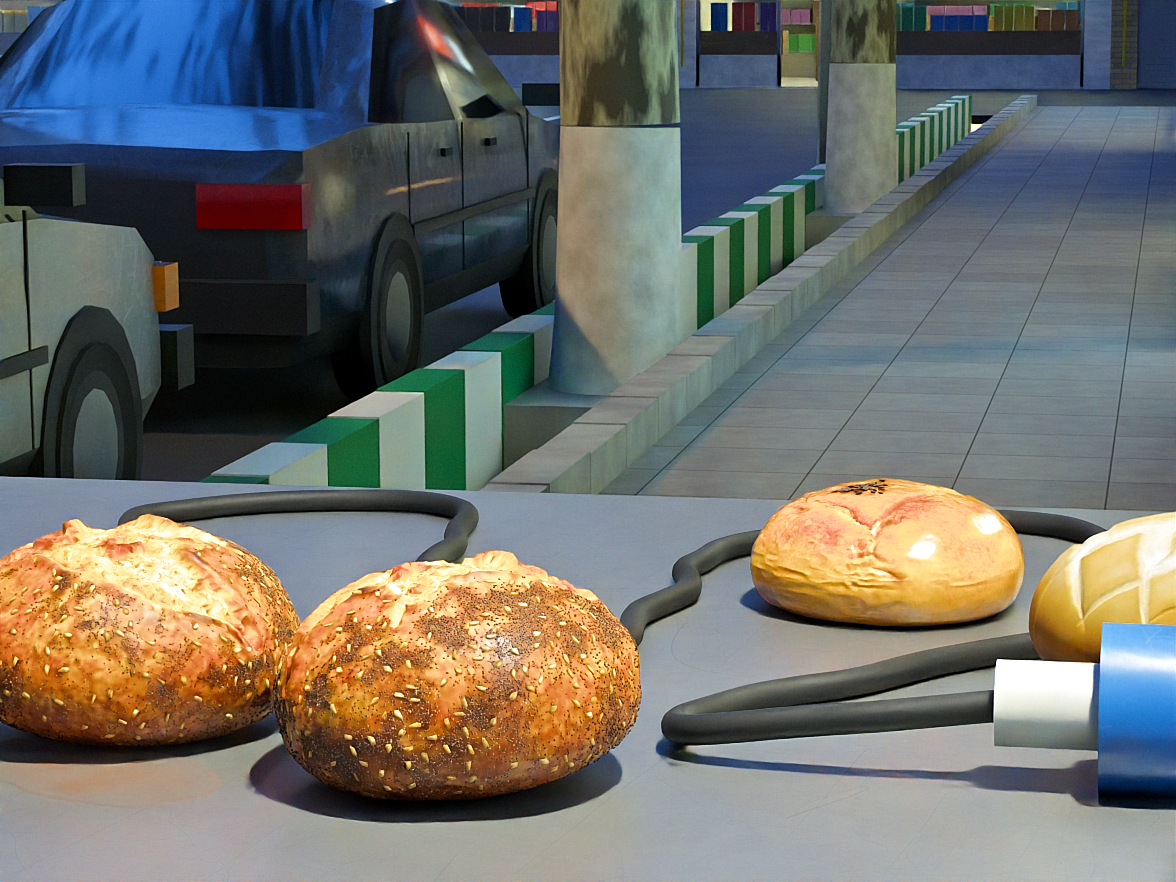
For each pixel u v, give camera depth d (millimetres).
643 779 850
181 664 866
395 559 1178
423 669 803
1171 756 810
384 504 1283
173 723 871
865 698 945
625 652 837
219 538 925
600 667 820
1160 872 758
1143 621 892
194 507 1262
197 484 1358
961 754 876
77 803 828
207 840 791
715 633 1041
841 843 785
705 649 1016
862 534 1048
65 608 867
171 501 1260
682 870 762
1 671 868
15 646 867
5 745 891
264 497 1278
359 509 1285
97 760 874
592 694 814
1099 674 828
